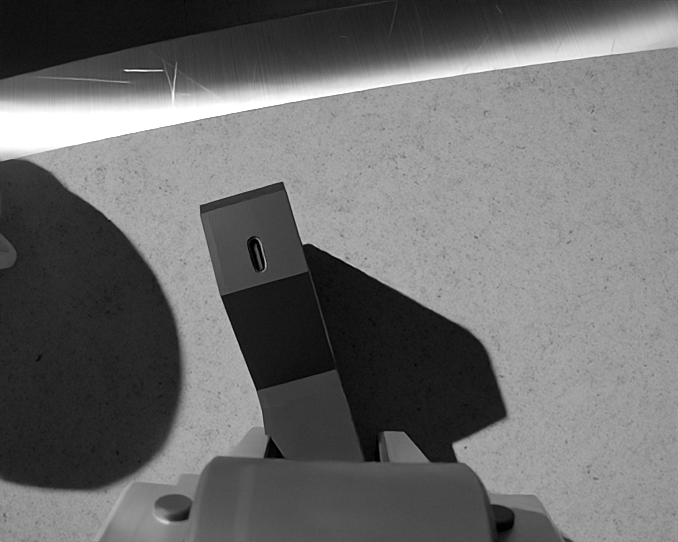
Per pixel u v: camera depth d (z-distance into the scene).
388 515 0.070
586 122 0.223
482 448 0.197
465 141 0.224
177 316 0.216
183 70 0.244
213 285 0.217
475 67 0.236
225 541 0.067
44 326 0.218
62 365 0.214
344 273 0.215
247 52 0.244
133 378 0.211
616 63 0.228
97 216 0.227
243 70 0.242
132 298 0.218
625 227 0.212
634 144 0.219
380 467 0.080
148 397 0.209
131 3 1.336
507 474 0.194
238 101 0.239
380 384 0.205
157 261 0.221
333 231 0.219
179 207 0.226
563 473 0.193
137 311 0.217
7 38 1.341
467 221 0.217
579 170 0.218
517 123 0.225
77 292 0.220
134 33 1.314
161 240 0.223
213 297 0.216
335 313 0.212
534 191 0.218
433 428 0.200
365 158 0.225
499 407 0.200
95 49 1.312
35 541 0.199
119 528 0.089
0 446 0.208
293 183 0.225
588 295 0.207
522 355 0.204
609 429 0.195
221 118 0.233
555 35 0.237
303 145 0.228
